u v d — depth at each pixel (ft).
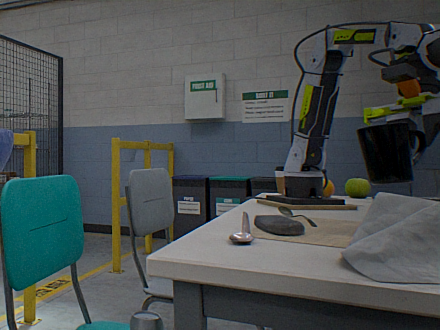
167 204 6.277
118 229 12.223
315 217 3.888
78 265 12.980
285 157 15.363
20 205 3.411
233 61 16.128
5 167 20.388
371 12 14.429
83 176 18.644
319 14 15.023
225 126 16.204
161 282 5.576
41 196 3.725
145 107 17.511
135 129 17.676
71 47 18.985
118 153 12.297
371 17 14.425
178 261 2.286
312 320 2.145
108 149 18.167
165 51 17.203
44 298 10.020
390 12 14.226
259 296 2.241
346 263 2.261
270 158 15.558
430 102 3.317
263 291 2.120
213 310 2.334
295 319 2.174
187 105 16.247
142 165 17.528
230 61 16.172
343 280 1.985
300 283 2.048
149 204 5.780
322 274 2.045
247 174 15.865
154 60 17.386
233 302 2.293
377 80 14.322
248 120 15.864
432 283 1.947
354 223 3.537
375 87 14.339
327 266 2.192
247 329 8.417
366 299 1.945
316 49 4.348
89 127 18.556
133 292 10.490
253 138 15.798
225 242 2.737
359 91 14.511
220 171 16.256
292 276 2.062
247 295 2.265
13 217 3.296
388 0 14.255
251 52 15.878
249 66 15.896
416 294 1.876
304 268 2.144
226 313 2.307
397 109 3.468
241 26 16.039
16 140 8.267
